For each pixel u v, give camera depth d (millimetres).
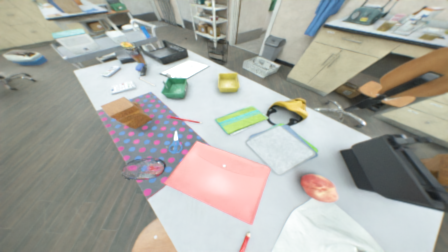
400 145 234
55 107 1623
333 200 289
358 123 1408
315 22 1457
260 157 420
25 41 2634
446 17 983
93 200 977
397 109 1229
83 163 1160
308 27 1530
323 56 1333
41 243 829
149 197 351
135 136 479
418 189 207
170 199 351
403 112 1213
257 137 463
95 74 755
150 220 897
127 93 641
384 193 270
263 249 288
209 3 2091
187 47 2731
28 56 2296
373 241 289
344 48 1173
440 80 684
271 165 400
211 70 768
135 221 895
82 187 1035
